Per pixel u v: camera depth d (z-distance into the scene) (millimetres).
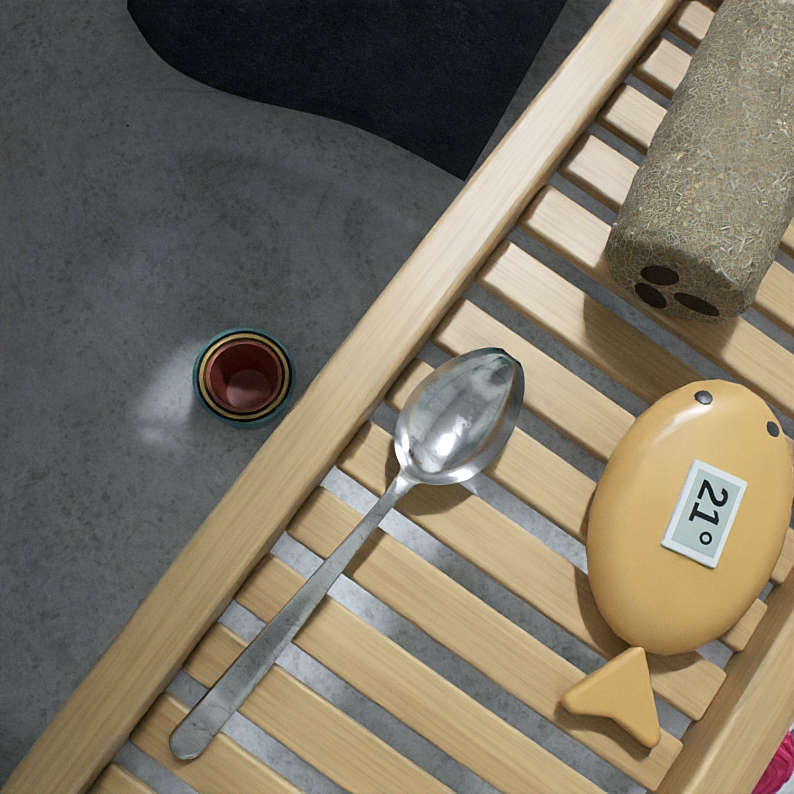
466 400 365
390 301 352
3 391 796
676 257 332
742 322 384
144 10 685
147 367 810
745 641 355
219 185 851
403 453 353
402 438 354
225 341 764
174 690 754
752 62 344
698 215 331
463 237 360
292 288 834
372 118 721
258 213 847
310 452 338
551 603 354
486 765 339
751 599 341
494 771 339
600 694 336
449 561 792
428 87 657
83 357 808
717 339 381
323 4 621
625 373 376
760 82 342
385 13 600
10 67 718
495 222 362
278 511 333
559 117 374
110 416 798
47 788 307
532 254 802
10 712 737
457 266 357
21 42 710
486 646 349
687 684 350
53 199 820
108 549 774
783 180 340
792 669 332
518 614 787
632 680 337
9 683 745
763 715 328
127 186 845
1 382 798
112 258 829
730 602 336
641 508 339
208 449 798
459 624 350
